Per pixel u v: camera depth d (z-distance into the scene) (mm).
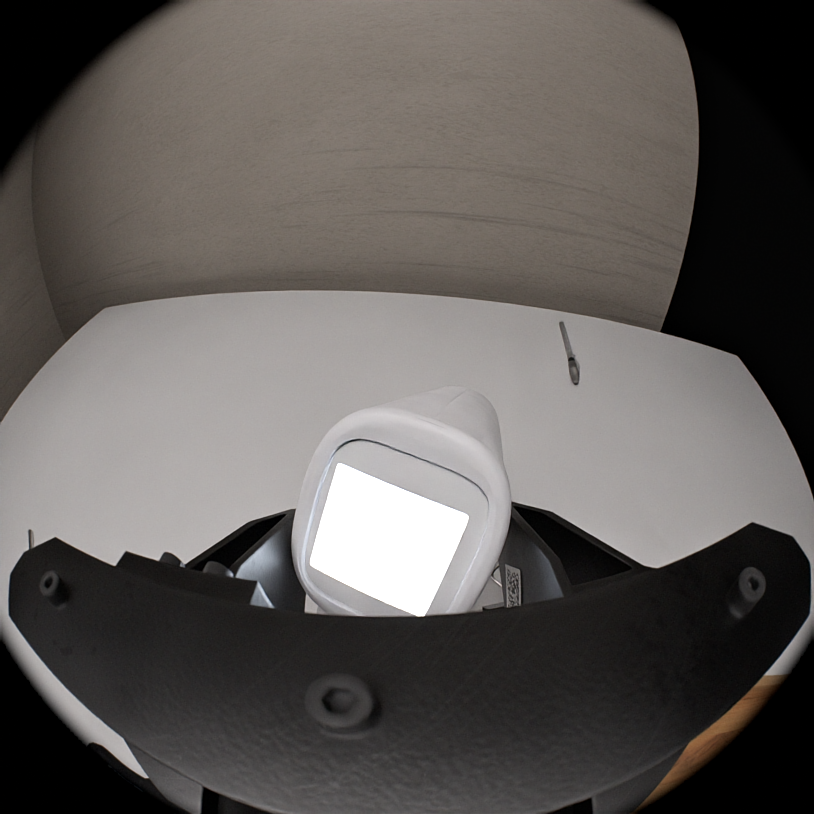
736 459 261
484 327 456
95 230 541
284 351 416
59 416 324
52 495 221
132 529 218
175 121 369
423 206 490
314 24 249
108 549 196
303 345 426
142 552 203
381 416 73
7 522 160
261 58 296
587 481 265
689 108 214
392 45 289
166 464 276
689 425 309
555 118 339
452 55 294
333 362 395
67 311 763
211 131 401
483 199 464
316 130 412
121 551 199
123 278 650
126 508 232
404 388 359
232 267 611
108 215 514
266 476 273
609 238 453
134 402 347
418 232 522
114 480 254
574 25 184
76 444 285
